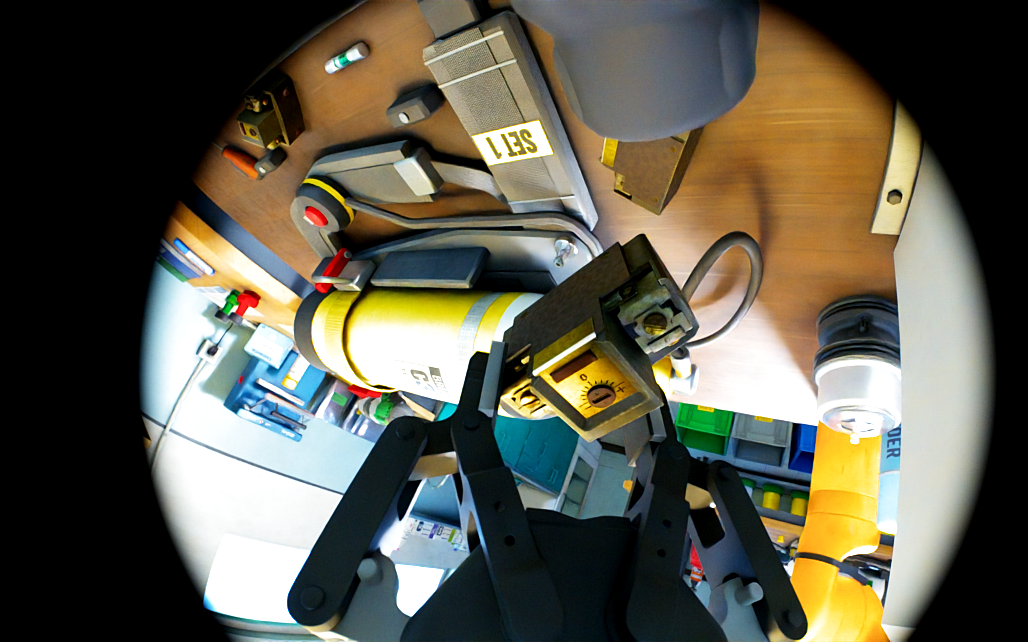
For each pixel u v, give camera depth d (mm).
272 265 822
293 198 534
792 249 328
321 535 82
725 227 336
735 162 277
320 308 572
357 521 87
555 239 385
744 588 103
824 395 338
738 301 417
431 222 409
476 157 361
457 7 216
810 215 291
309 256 710
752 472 3886
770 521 1600
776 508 3598
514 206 373
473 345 405
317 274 589
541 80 260
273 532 2002
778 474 3656
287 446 2043
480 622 80
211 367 1646
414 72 292
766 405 611
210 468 1678
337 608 73
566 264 415
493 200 409
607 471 4699
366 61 291
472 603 82
